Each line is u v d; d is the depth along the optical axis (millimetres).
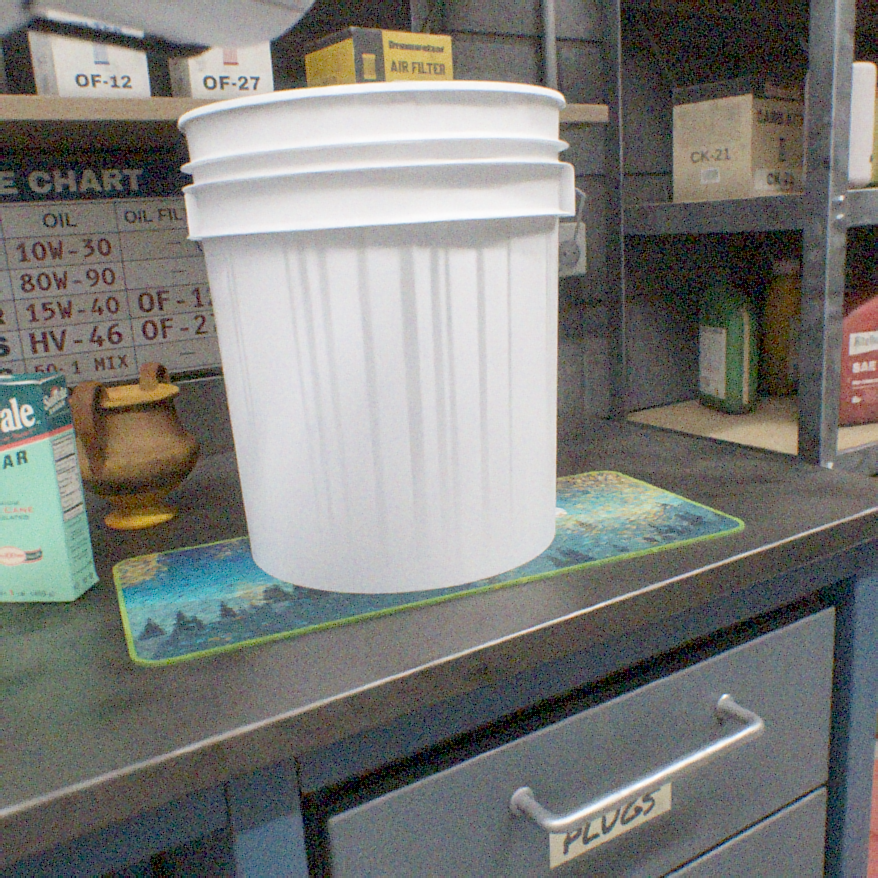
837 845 910
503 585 670
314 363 627
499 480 670
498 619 617
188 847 1003
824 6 1051
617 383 1468
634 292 1509
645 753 732
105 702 538
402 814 610
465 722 617
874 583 853
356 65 939
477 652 579
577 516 811
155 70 1057
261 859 548
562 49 1354
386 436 634
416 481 644
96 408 817
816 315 1131
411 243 600
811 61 1077
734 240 1615
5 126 795
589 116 1089
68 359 1047
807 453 1178
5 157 980
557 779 683
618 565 699
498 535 680
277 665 571
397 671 553
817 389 1149
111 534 854
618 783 720
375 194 590
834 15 1043
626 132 1446
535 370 680
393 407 628
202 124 632
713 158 1352
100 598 699
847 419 1318
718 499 842
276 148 590
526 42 1324
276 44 1127
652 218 1345
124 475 820
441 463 645
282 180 598
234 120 605
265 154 599
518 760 658
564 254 1359
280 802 549
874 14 1662
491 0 1277
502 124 611
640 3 1372
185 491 986
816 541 751
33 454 667
